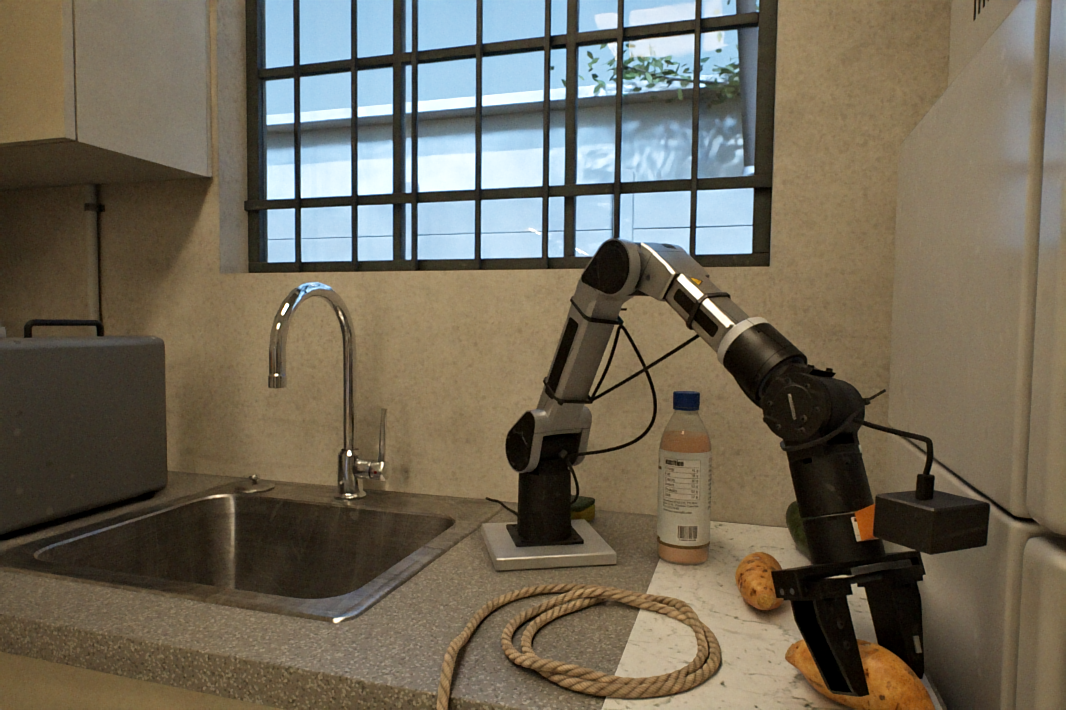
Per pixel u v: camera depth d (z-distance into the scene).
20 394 0.953
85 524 1.027
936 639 0.669
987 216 0.557
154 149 1.199
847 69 1.002
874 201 1.001
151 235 1.382
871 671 0.534
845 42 1.001
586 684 0.570
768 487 1.063
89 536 0.977
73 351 1.027
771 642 0.668
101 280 1.425
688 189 1.144
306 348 1.290
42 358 0.982
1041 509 0.440
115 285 1.415
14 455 0.948
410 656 0.634
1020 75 0.496
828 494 0.561
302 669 0.609
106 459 1.085
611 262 0.747
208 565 1.183
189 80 1.269
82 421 1.044
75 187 1.433
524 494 0.917
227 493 1.211
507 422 1.182
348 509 1.141
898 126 0.987
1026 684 0.456
